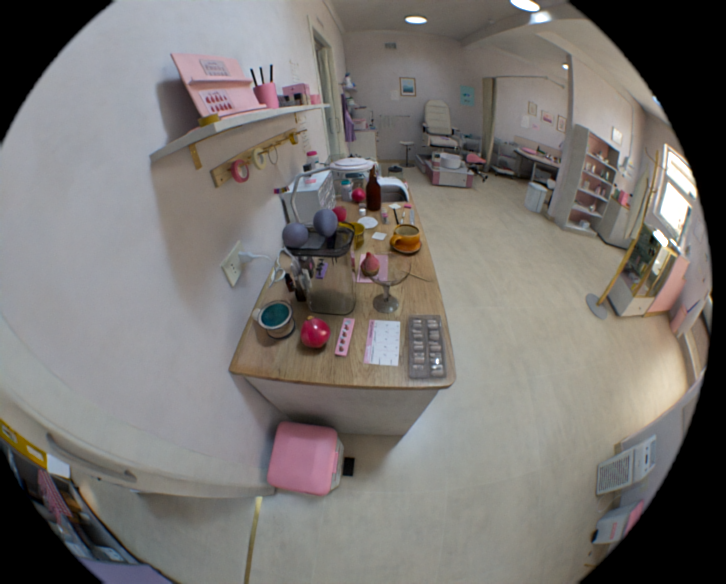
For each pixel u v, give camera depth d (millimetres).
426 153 3966
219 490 500
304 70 981
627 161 980
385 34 2209
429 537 624
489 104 2631
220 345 554
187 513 710
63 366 139
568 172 1762
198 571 410
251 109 432
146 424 282
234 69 375
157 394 327
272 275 807
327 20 1311
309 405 739
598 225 1884
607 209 1715
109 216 224
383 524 720
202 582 347
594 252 1833
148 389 307
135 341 293
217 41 295
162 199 337
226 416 545
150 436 274
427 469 892
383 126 3643
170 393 363
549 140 2853
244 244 667
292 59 786
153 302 341
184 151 364
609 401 733
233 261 600
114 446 188
